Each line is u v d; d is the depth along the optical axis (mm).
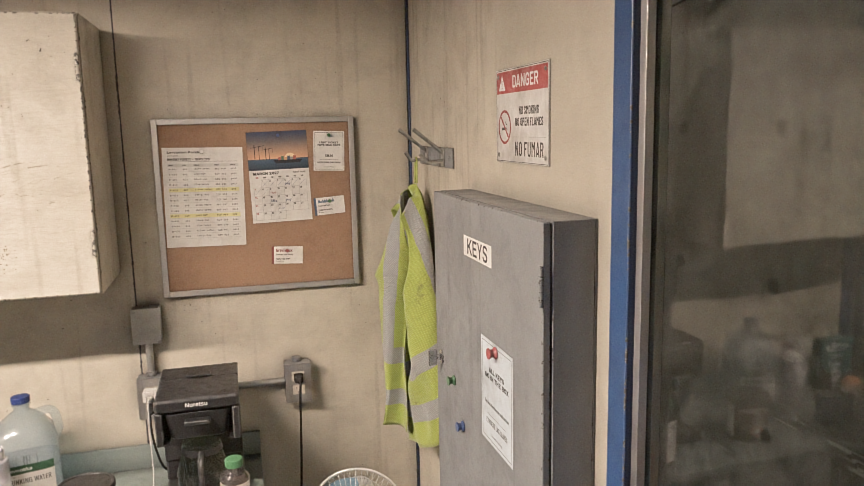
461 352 1491
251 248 2083
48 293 1685
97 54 1859
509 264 1195
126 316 2032
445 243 1556
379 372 2261
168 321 2065
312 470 2248
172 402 1733
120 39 1926
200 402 1750
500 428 1286
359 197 2164
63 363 2004
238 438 1953
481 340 1358
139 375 2052
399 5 2114
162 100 1976
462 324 1472
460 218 1441
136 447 2070
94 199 1704
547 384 1096
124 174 1981
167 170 1990
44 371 1994
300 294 2158
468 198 1436
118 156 1966
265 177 2064
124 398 2063
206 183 2023
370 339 2237
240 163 2040
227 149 2025
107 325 2022
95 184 1725
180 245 2028
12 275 1658
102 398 2046
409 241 1956
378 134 2152
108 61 1926
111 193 1941
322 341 2197
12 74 1600
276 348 2161
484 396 1362
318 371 2207
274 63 2042
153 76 1961
